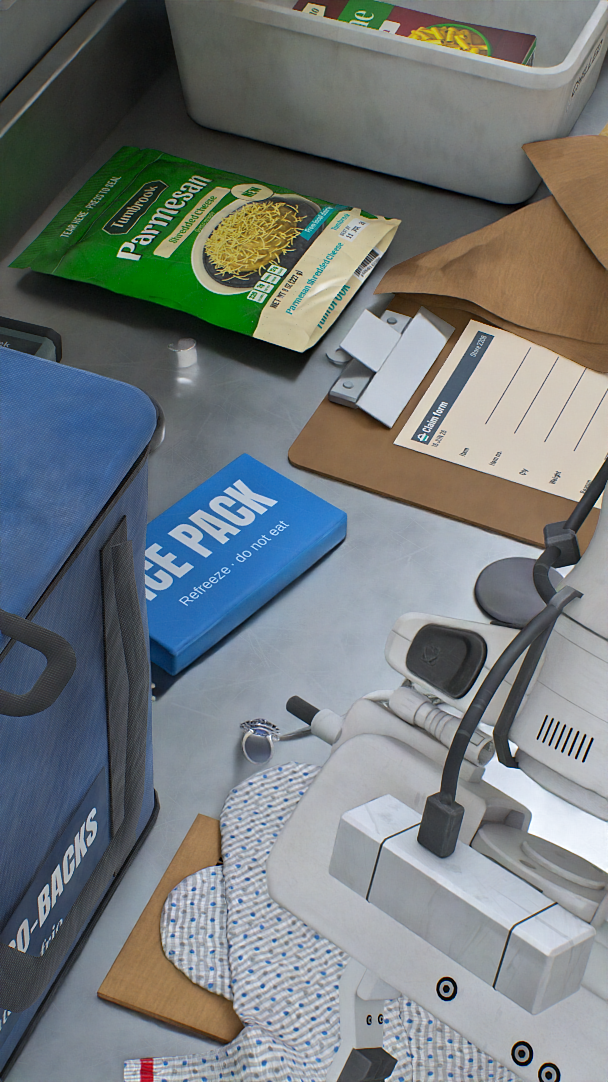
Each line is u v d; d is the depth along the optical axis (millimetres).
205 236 1545
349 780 793
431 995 761
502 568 1349
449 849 711
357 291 1554
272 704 1271
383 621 1322
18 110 1524
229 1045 1075
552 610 718
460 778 782
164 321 1522
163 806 1214
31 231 1592
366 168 1658
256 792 1217
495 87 1552
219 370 1486
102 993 1120
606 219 1514
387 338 1486
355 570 1352
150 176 1606
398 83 1584
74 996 1123
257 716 1264
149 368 1485
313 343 1494
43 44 1581
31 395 1019
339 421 1448
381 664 1296
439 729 790
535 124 1568
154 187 1592
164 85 1736
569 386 1480
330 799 796
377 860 717
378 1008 800
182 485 1402
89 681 1039
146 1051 1101
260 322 1491
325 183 1647
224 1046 1083
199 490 1367
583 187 1533
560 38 1747
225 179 1609
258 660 1295
